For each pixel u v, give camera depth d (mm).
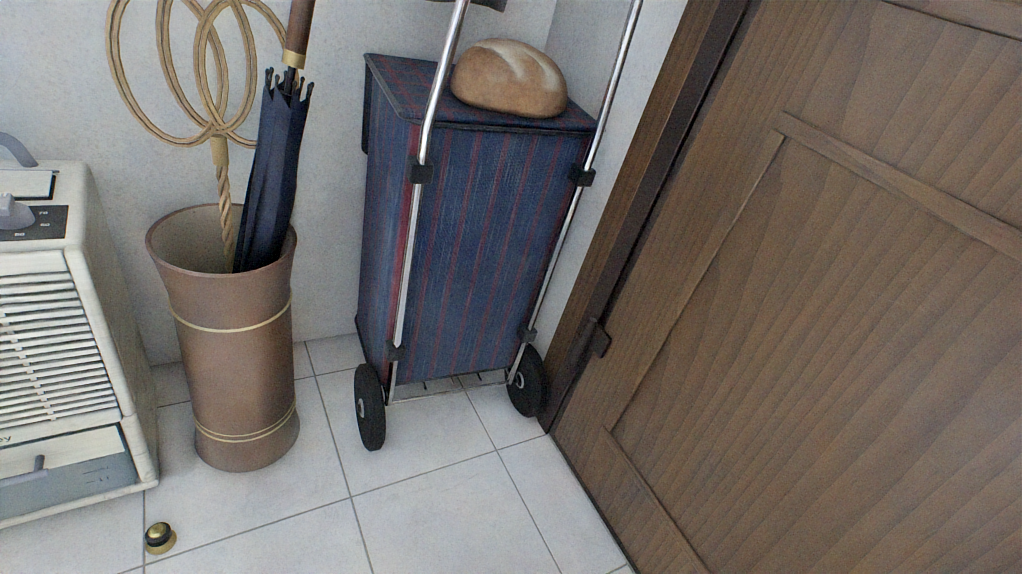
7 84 692
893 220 529
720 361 733
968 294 487
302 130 684
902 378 542
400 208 776
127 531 830
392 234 810
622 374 917
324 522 907
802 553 666
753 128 644
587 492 1058
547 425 1152
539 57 750
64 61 701
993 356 479
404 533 925
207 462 923
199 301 686
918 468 542
